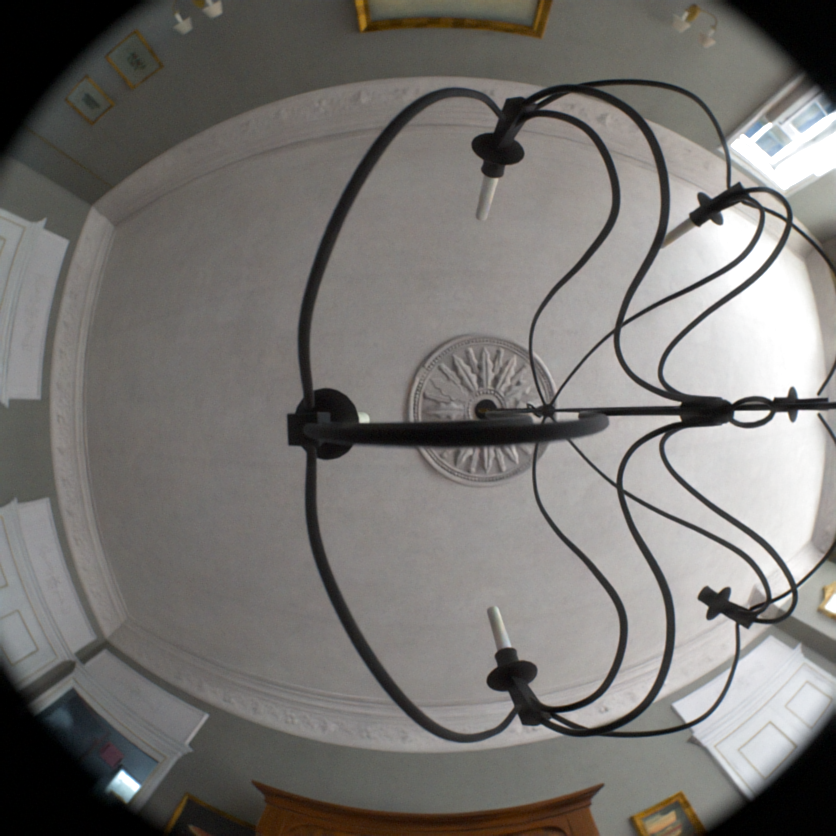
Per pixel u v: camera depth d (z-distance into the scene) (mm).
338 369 1606
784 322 1606
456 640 1606
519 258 1606
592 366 1606
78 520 1419
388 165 1606
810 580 1181
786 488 1606
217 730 985
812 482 1606
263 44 669
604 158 165
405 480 1606
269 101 1207
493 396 1603
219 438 1606
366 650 120
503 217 1606
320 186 1606
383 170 1606
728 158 160
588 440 1606
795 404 180
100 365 1606
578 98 1247
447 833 366
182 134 1151
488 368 1588
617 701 1376
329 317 1606
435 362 1600
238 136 1413
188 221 1606
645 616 1606
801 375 1606
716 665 1235
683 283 1606
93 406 1606
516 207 1606
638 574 1606
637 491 1606
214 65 667
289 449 1606
